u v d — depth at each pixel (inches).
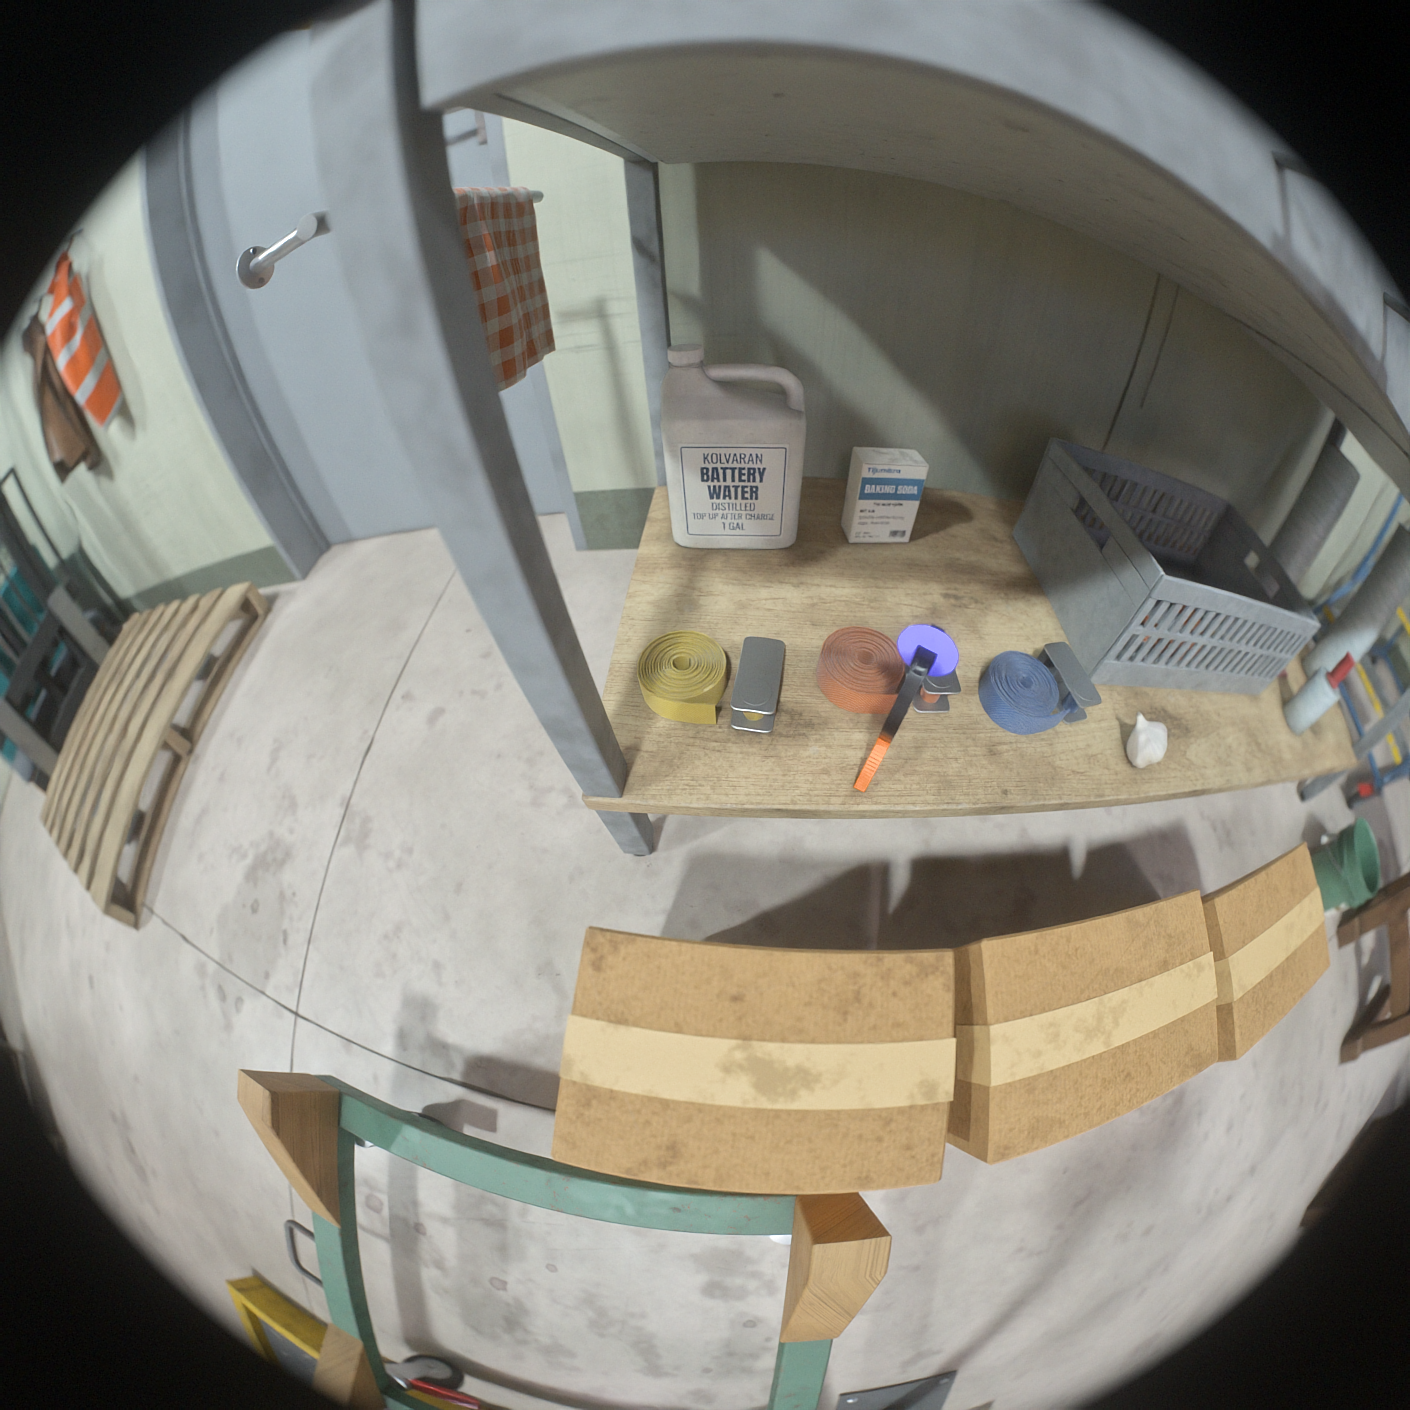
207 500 31.81
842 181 16.26
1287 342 5.38
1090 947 11.06
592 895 24.77
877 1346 7.59
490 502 7.97
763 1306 10.64
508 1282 10.72
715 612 24.42
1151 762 16.86
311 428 33.69
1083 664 21.50
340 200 2.81
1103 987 10.22
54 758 22.66
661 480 31.45
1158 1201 8.81
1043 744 19.35
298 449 35.35
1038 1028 9.93
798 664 22.35
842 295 22.76
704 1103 9.74
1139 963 10.37
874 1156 8.50
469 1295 9.45
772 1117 9.44
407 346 5.27
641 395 29.62
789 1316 6.69
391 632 37.21
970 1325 7.23
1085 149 2.55
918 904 23.74
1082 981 10.49
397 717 31.91
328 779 28.86
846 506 26.98
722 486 23.69
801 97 4.02
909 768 19.09
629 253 21.03
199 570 40.25
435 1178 14.44
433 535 45.54
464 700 32.58
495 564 9.23
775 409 20.71
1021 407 26.84
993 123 3.17
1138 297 16.55
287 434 33.51
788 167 15.89
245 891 23.19
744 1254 12.99
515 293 14.47
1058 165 3.98
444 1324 7.15
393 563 43.32
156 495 28.76
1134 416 24.37
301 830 26.41
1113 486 23.42
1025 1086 8.98
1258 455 21.47
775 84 3.46
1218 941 10.18
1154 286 15.20
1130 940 10.89
